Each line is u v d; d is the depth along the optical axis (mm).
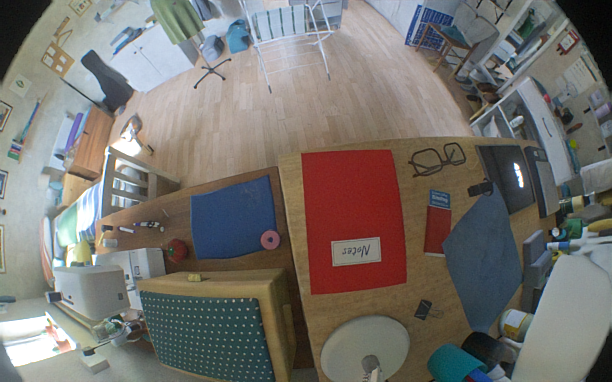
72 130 917
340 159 268
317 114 1274
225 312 246
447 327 230
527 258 209
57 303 413
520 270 224
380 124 1236
